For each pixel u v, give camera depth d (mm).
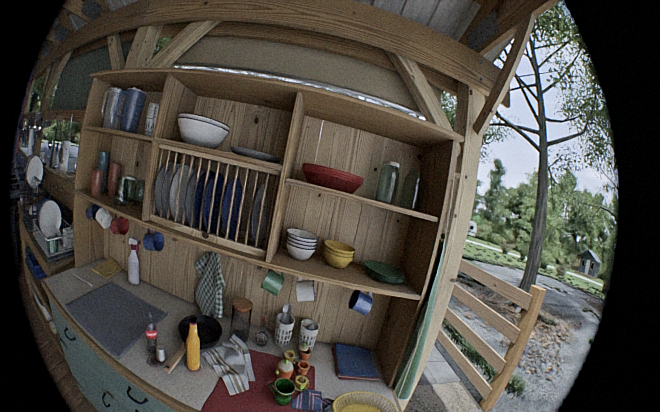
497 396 1350
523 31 610
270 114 1058
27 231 645
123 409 566
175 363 636
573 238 22754
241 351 895
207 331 943
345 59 1277
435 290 885
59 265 765
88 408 548
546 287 7009
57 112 1072
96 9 1030
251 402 648
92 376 561
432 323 1179
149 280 1114
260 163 802
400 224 1084
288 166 841
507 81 805
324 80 1286
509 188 42027
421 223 955
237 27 1222
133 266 1027
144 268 1110
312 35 1225
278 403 661
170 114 863
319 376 867
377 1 1269
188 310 1044
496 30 833
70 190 1112
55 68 1143
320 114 991
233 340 937
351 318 1114
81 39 1030
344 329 1118
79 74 1275
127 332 687
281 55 1278
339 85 1287
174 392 557
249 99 989
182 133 844
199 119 814
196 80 832
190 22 1217
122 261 1111
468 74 1054
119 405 566
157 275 1112
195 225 922
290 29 1223
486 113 984
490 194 43535
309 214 1084
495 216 41474
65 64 1178
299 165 1071
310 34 1224
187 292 1114
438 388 1850
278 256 922
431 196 907
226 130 922
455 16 1143
